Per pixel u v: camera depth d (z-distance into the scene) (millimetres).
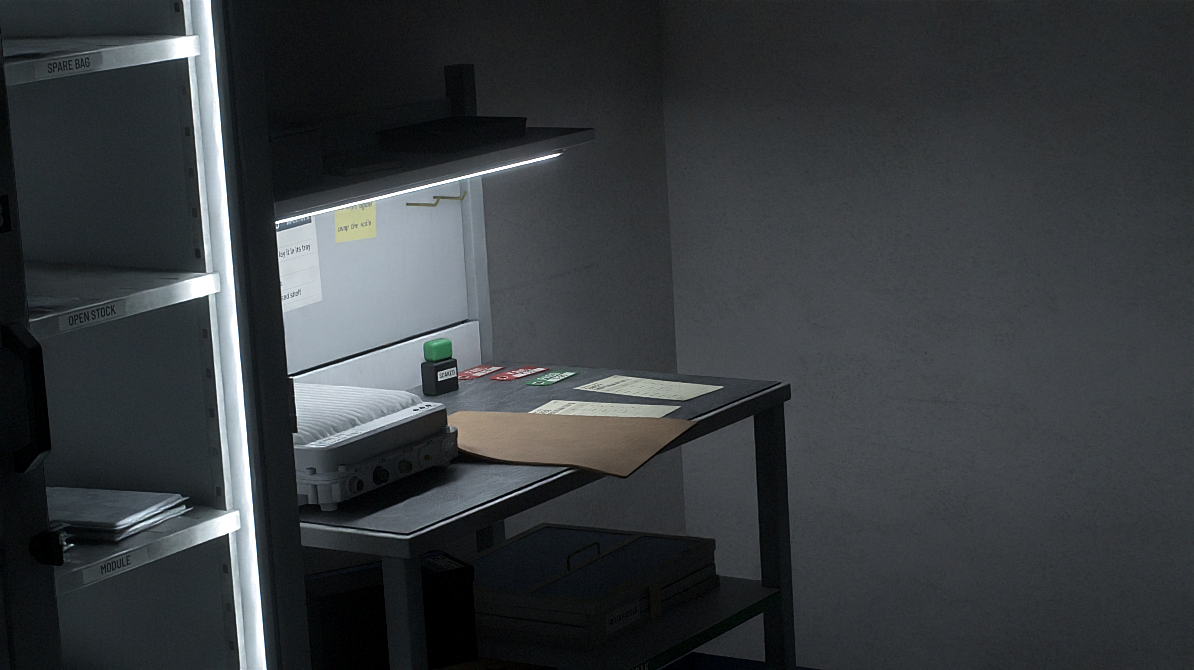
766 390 4194
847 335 5006
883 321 4960
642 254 5099
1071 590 4856
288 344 4135
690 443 5238
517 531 4816
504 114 4713
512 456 3829
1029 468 4856
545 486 3706
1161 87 4589
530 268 4803
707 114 5080
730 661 5277
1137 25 4591
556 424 4013
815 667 5179
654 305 5143
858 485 5053
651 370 5147
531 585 4123
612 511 5064
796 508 5136
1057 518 4844
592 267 4964
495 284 4720
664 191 5149
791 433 5111
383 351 4294
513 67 4728
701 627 4106
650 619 4159
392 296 4338
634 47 5037
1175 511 4719
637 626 4129
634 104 5048
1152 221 4642
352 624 3899
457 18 4588
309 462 3603
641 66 5060
